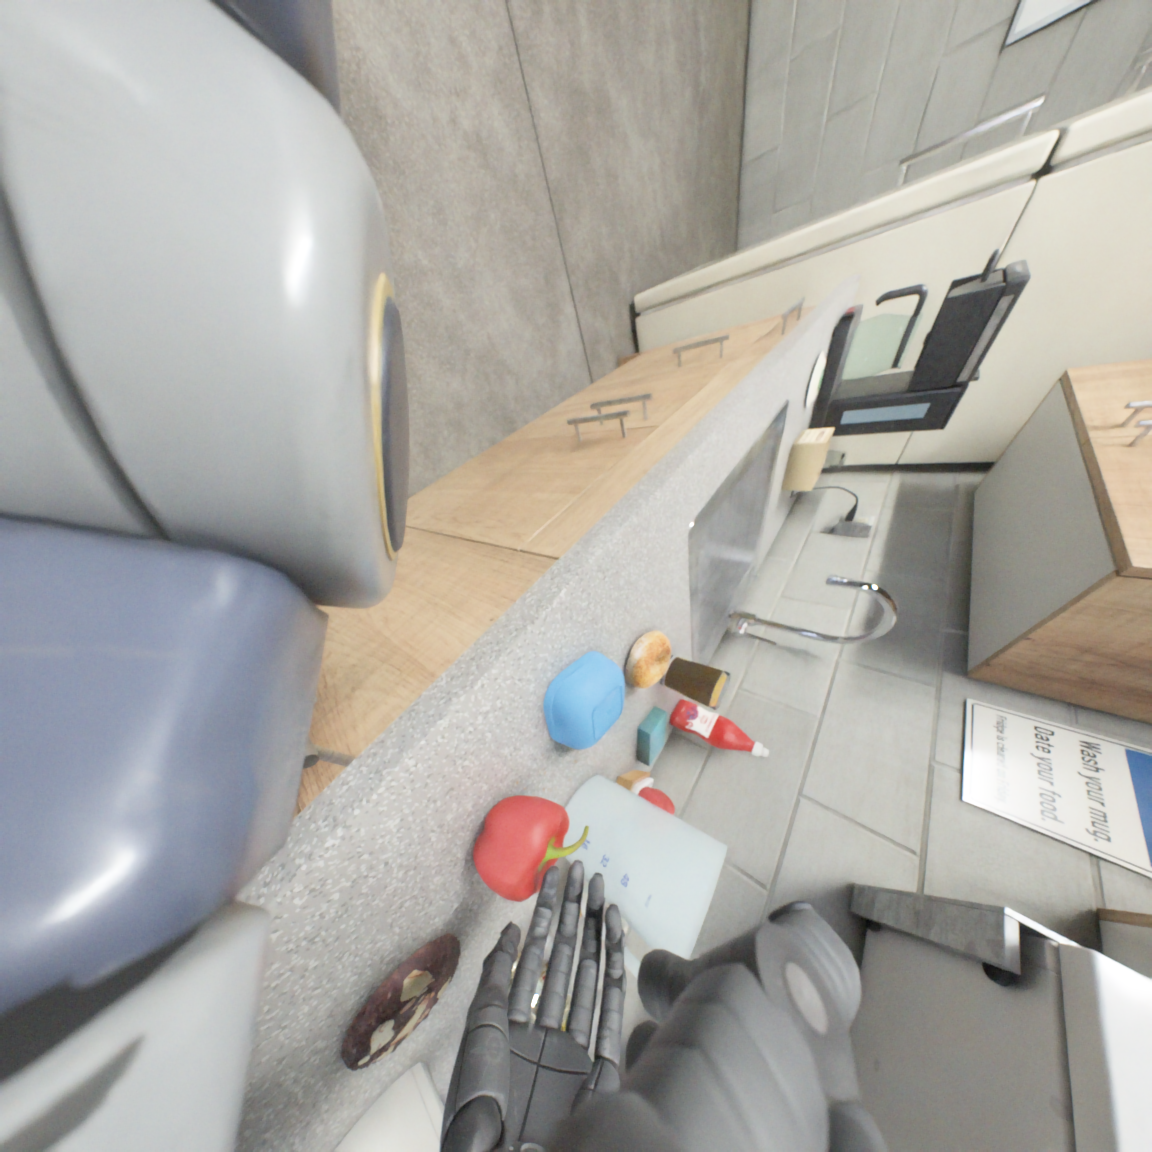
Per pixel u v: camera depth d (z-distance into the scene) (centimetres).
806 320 63.7
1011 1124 21.9
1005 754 56.5
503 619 24.4
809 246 90.5
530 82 76.9
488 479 65.0
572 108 86.3
